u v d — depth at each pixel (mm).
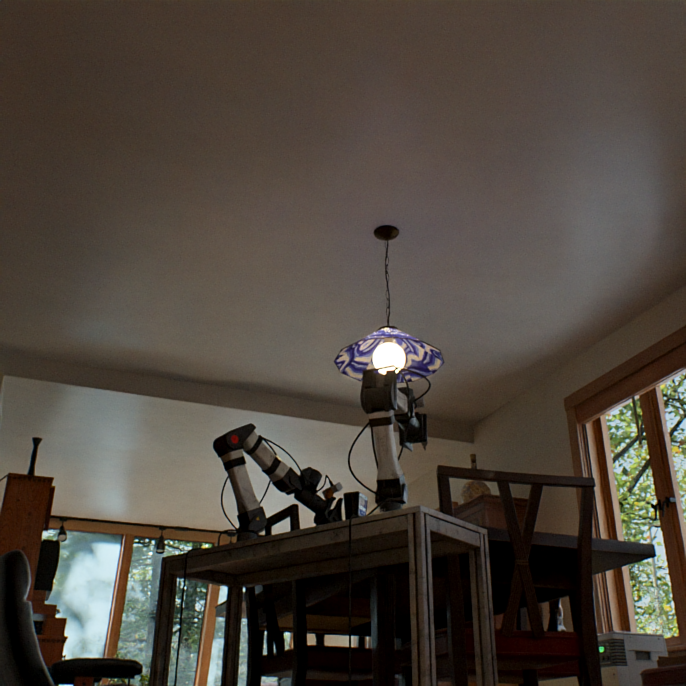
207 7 2830
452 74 3109
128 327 4968
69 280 4473
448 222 3979
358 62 3055
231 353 5292
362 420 6090
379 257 4262
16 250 4205
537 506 2412
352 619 3465
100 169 3619
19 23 2893
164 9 2838
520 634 2313
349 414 6069
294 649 2636
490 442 6157
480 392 5863
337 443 6390
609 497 4988
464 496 5750
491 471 2405
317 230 4041
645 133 3405
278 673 2820
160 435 6231
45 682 3959
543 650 2308
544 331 5011
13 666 3967
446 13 2852
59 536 7645
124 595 7961
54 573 5561
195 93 3200
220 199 3815
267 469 2705
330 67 3078
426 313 4806
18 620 3991
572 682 4107
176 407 5723
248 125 3364
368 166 3599
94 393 5501
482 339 5109
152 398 5578
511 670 2776
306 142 3457
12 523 5544
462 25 2899
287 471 2726
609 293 4594
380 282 4489
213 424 6021
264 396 5867
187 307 4744
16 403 5660
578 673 2874
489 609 2134
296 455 6650
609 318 4860
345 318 4863
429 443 6388
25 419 5933
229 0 2804
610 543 2600
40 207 3872
